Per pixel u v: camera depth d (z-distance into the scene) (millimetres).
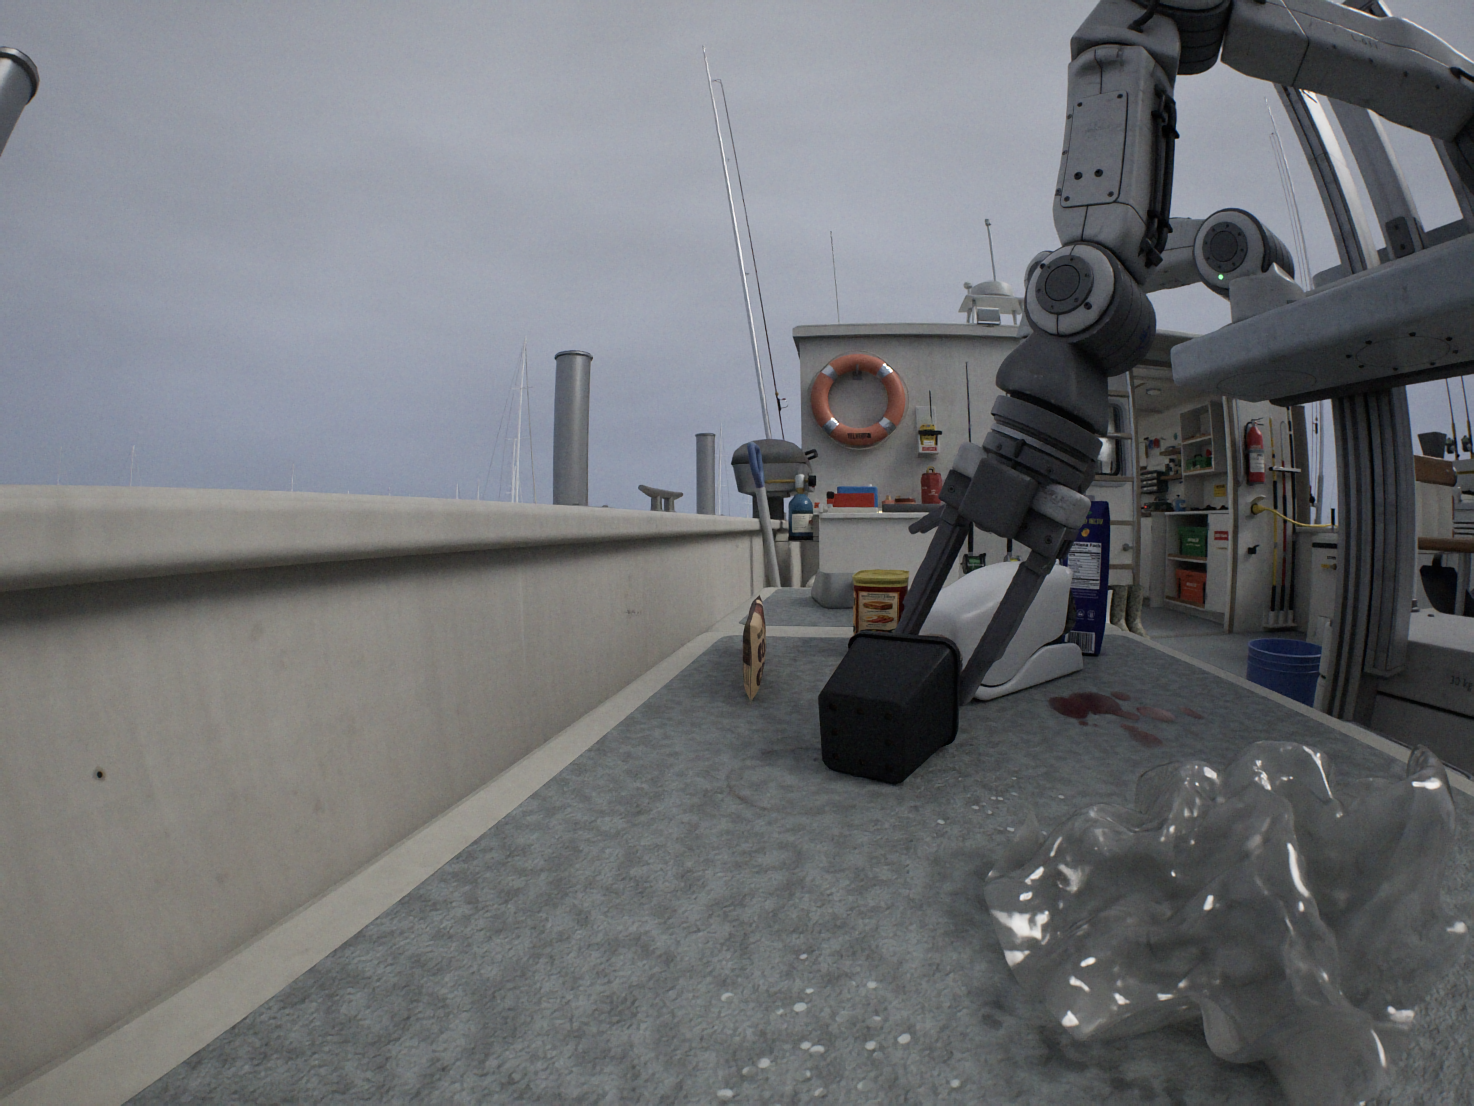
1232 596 2988
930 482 3193
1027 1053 92
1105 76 219
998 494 276
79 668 114
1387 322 213
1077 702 367
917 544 1823
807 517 2148
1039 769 267
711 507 1473
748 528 1515
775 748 323
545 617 544
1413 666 348
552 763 294
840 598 885
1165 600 4237
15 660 80
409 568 352
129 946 98
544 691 536
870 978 132
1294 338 317
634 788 267
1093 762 265
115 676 133
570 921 158
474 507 389
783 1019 117
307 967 104
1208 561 3518
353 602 297
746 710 396
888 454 3416
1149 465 5157
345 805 270
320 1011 89
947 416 3336
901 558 1835
